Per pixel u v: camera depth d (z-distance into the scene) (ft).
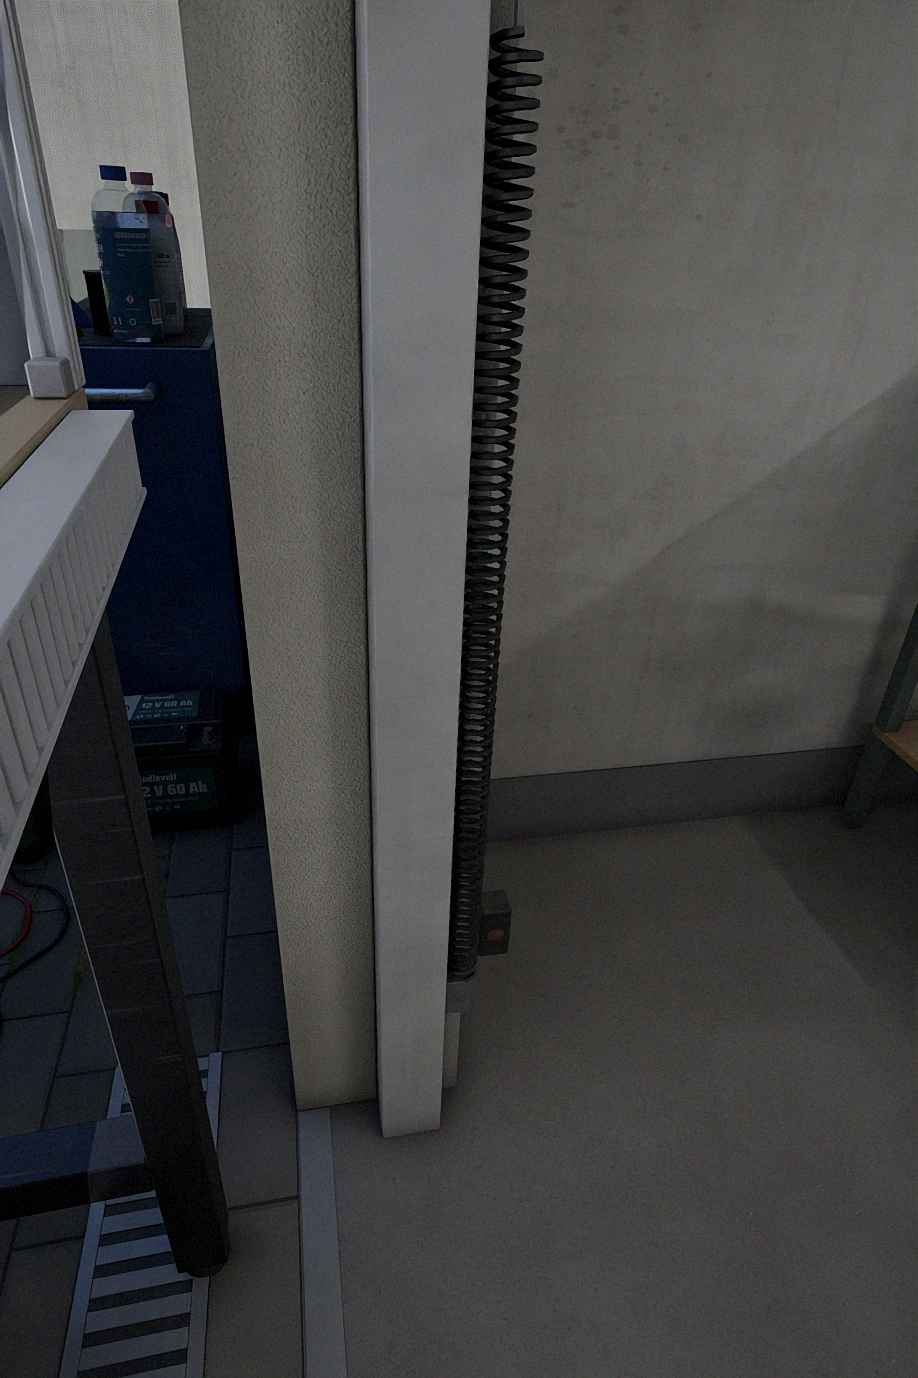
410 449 1.807
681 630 4.204
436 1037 2.893
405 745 2.215
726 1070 3.466
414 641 2.056
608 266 3.231
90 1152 2.339
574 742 4.441
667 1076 3.430
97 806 1.686
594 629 4.093
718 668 4.381
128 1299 2.648
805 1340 2.628
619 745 4.517
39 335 1.348
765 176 3.180
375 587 1.960
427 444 1.809
